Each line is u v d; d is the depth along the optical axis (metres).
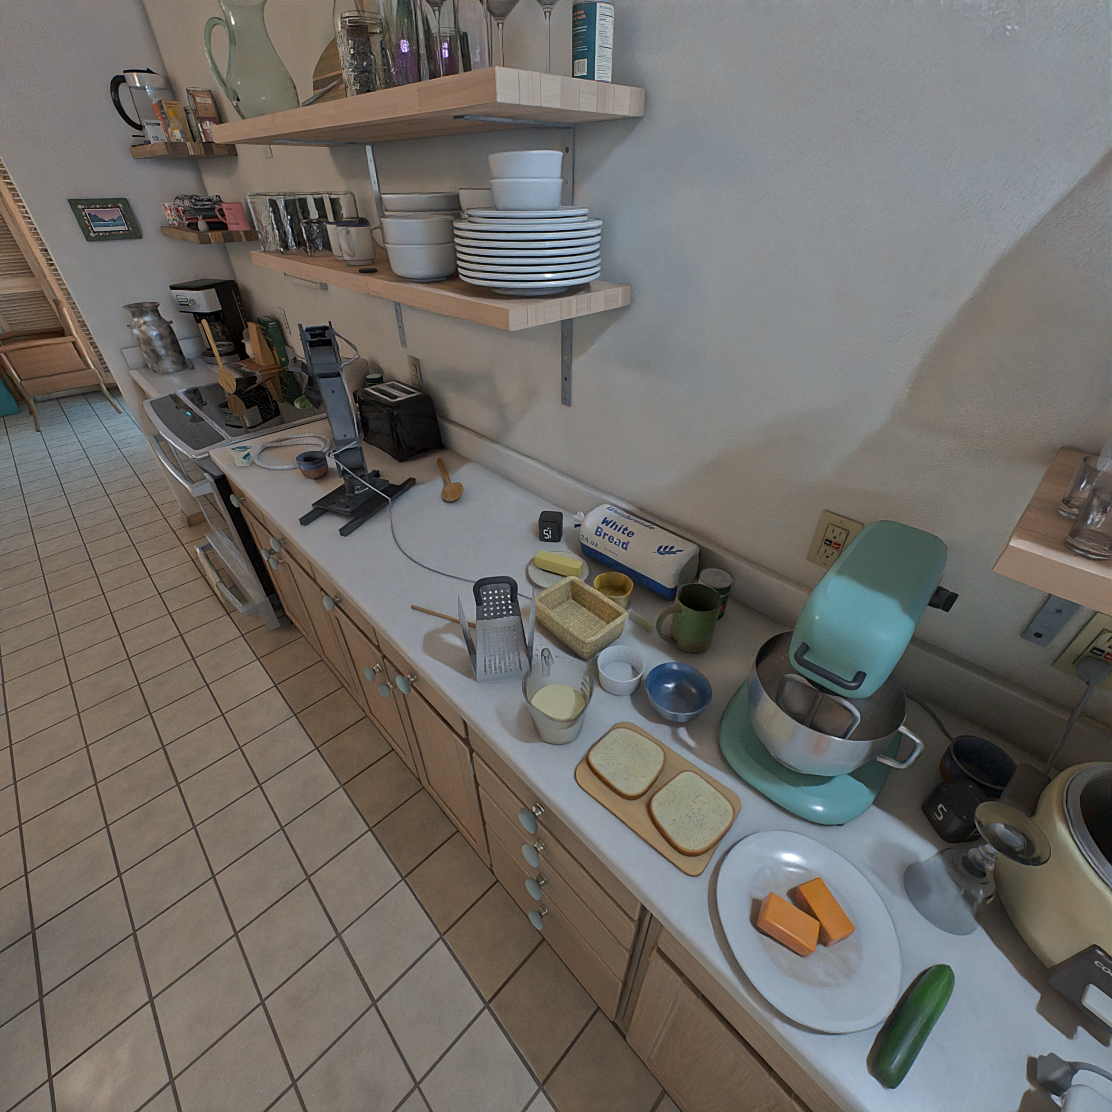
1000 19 0.564
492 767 1.005
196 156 2.143
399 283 1.065
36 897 1.488
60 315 4.296
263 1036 1.244
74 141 2.165
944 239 0.671
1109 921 0.526
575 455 1.373
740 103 0.770
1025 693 0.820
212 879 1.524
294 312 2.357
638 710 0.915
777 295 0.845
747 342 0.913
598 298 0.984
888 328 0.755
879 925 0.635
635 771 0.798
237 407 2.121
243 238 2.216
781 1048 0.627
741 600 1.143
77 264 2.321
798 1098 0.672
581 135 0.976
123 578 2.685
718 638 1.058
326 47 1.373
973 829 0.703
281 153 1.828
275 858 1.571
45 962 1.364
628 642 1.050
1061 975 0.570
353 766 1.817
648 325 1.044
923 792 0.791
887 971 0.597
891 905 0.668
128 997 1.305
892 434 0.809
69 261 2.300
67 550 2.892
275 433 1.929
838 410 0.852
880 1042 0.562
